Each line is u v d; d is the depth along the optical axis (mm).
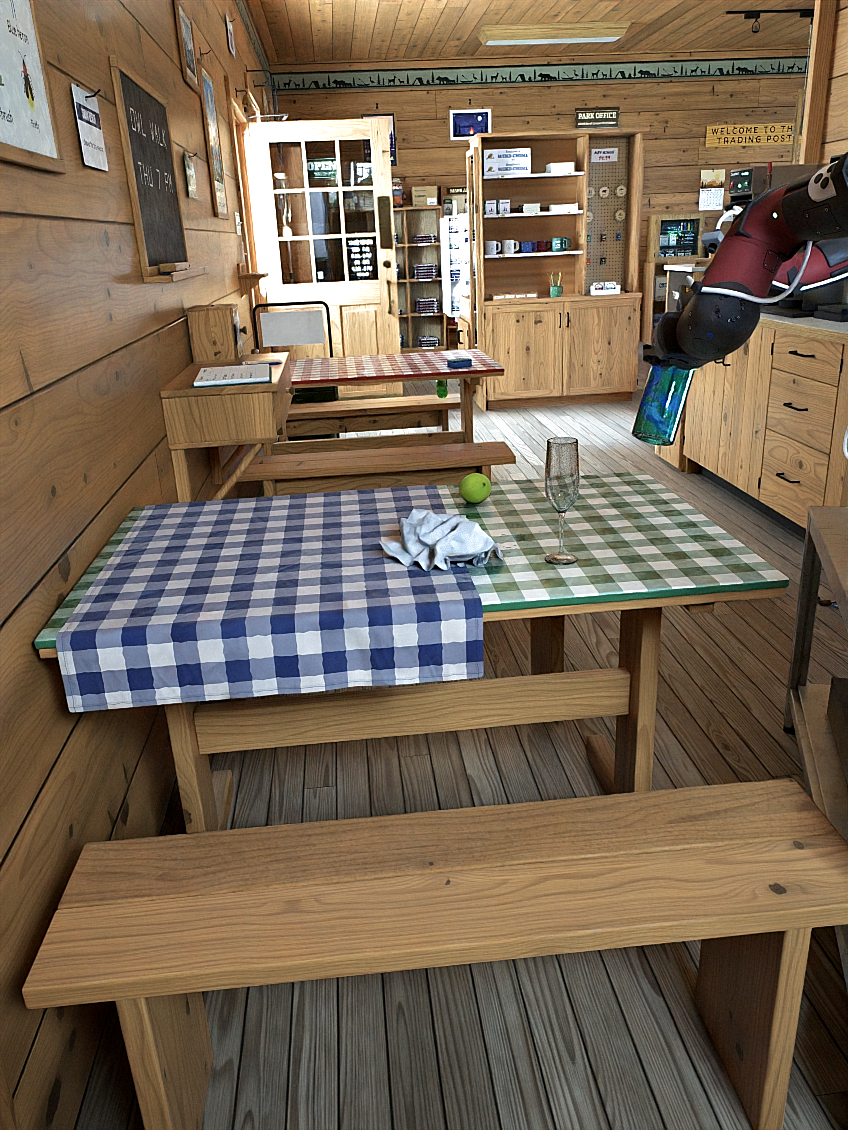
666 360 1410
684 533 1627
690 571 1447
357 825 1314
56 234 1609
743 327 1123
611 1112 1337
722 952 1371
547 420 6240
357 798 2117
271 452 4041
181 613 1374
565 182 6462
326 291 6011
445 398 4736
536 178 6426
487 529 1700
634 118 9434
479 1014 1515
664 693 2526
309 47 8299
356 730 1804
